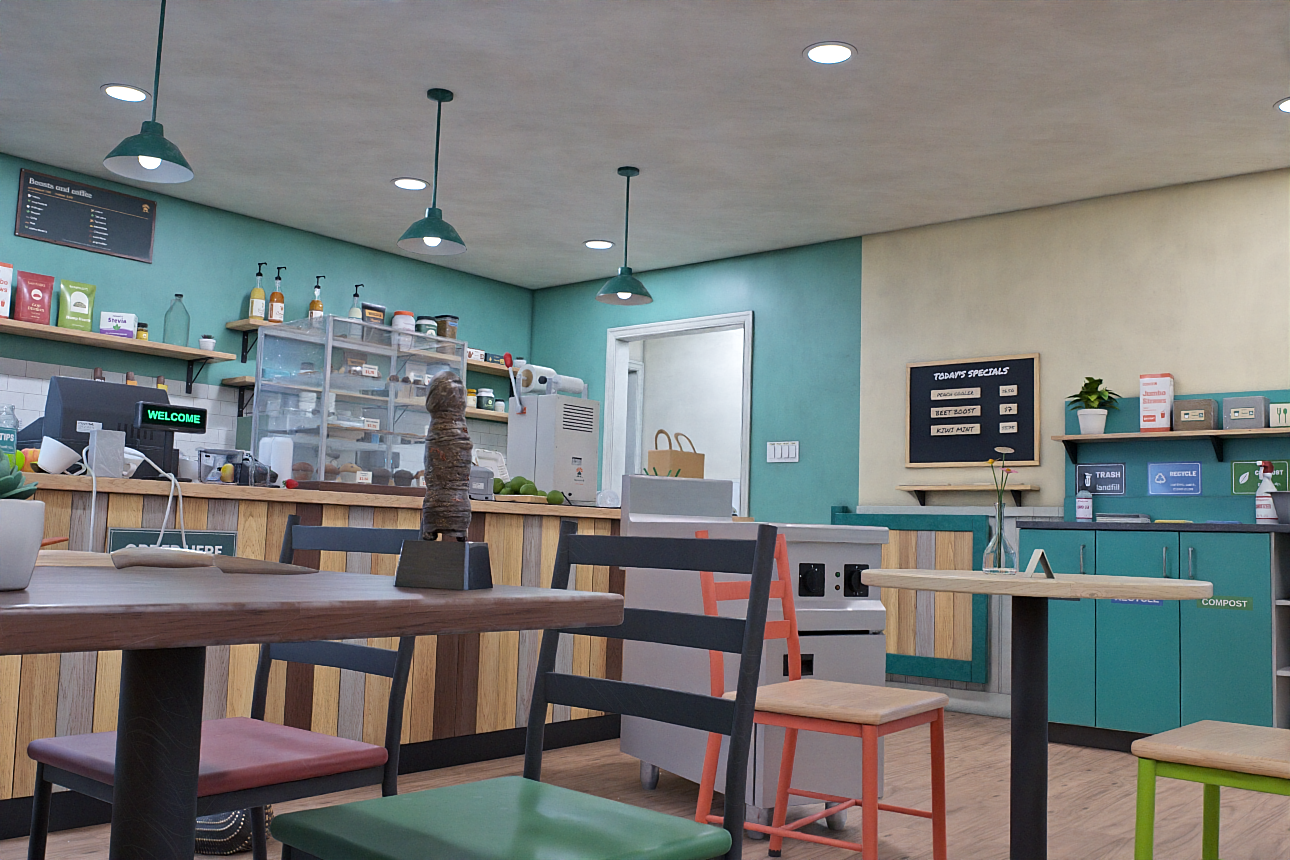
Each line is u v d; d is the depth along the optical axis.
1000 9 3.476
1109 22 3.531
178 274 5.773
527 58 3.961
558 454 4.673
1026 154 4.755
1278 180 4.802
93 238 5.430
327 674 3.483
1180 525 4.382
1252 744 2.038
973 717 5.333
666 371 8.437
